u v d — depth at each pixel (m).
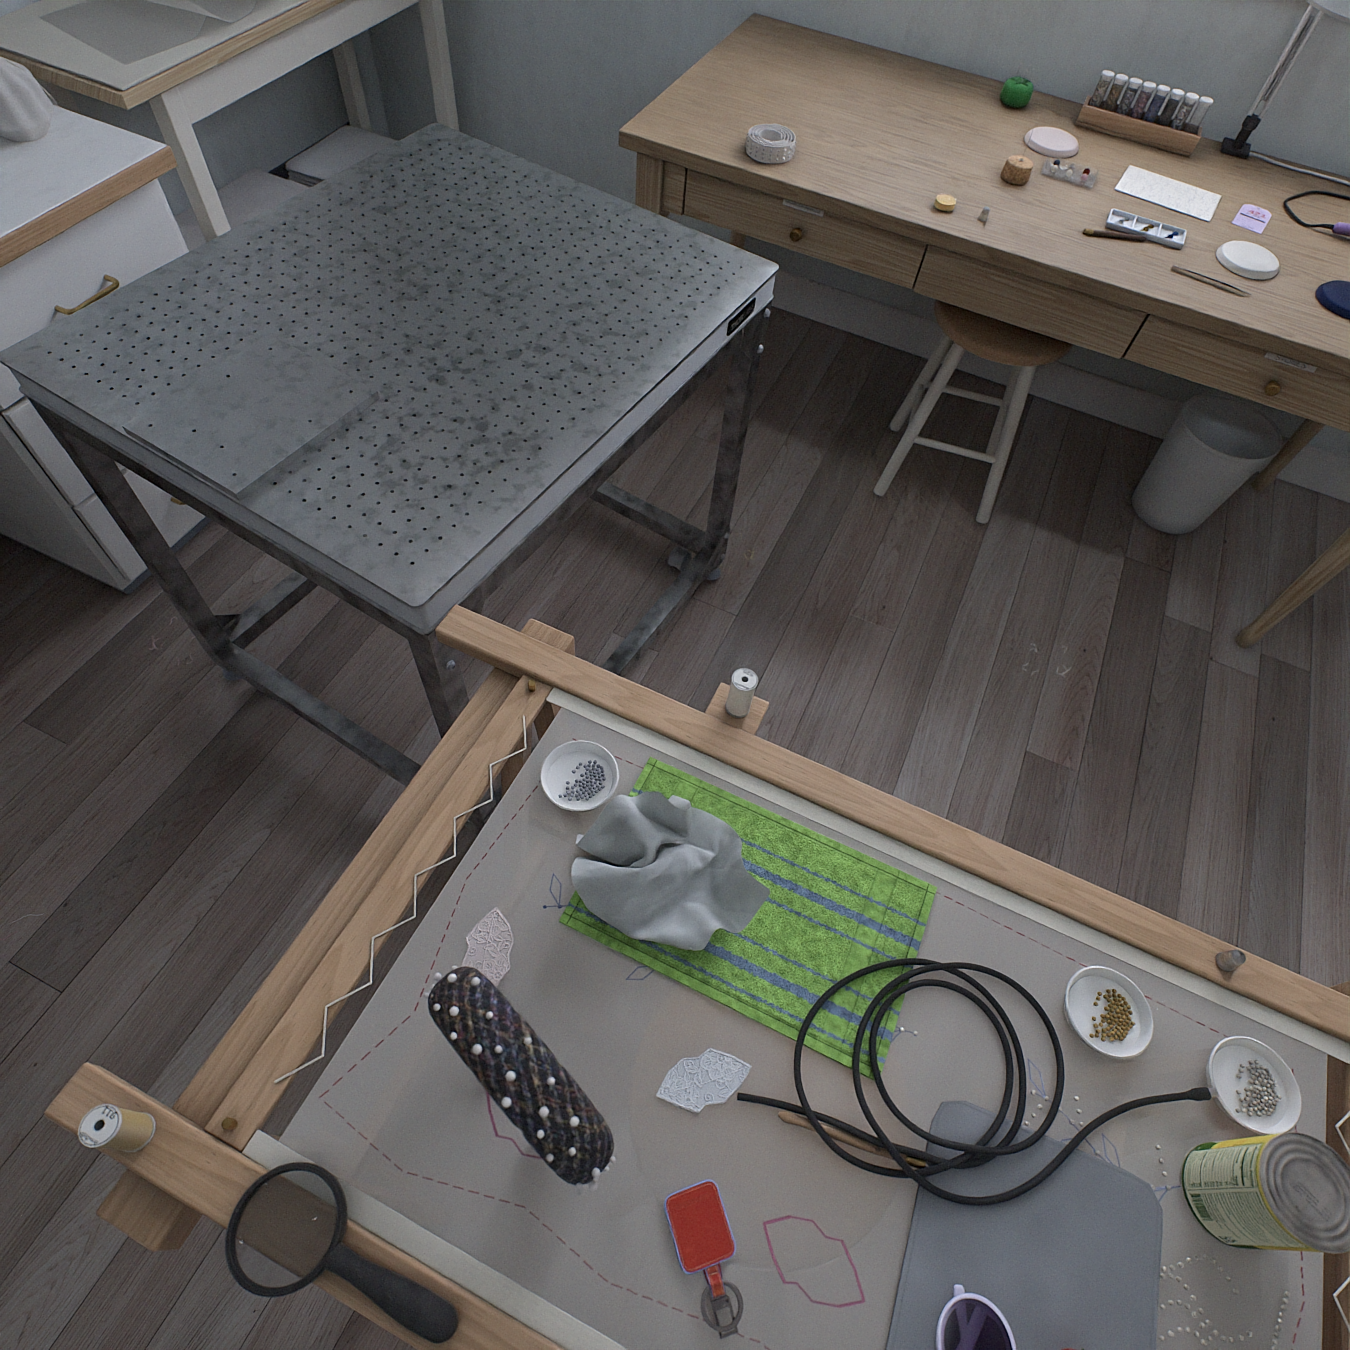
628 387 1.187
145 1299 1.218
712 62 1.910
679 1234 0.638
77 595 1.877
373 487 1.045
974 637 2.004
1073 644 2.015
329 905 0.776
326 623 1.887
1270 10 1.710
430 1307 0.588
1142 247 1.605
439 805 0.820
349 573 0.994
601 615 1.956
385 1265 0.613
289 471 1.050
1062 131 1.813
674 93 1.811
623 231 1.405
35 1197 1.274
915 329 2.533
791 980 0.748
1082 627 2.046
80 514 1.641
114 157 1.433
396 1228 0.631
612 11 2.242
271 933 1.510
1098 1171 0.684
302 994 0.717
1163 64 1.844
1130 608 2.091
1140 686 1.960
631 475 2.216
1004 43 1.935
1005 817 1.747
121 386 1.110
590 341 1.237
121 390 1.106
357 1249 0.617
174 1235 0.646
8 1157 1.300
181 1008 1.432
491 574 1.068
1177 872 1.708
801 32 2.040
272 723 1.740
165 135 1.722
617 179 2.596
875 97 1.874
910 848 0.831
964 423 2.435
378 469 1.063
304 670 1.816
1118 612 2.081
